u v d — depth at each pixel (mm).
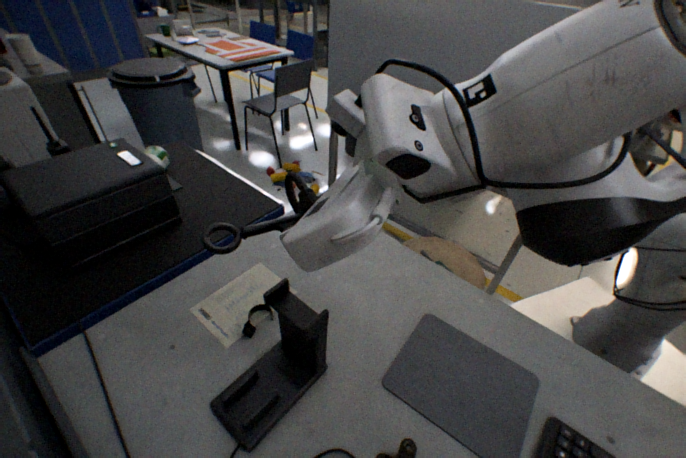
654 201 257
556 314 904
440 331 646
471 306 702
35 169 679
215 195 938
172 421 501
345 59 1698
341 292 707
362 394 550
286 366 557
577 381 592
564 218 262
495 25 1216
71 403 510
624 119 193
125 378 544
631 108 187
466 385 569
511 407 546
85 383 534
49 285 671
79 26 3742
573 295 960
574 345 647
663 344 854
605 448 513
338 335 629
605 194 251
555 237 269
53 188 636
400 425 518
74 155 730
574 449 490
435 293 722
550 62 193
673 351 840
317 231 242
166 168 1026
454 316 680
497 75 215
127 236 737
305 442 492
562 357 626
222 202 916
